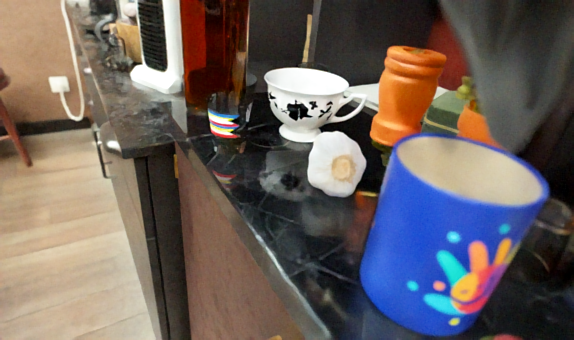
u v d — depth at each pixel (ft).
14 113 6.612
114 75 2.630
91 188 5.611
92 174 5.949
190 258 1.994
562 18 0.346
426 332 0.697
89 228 4.824
